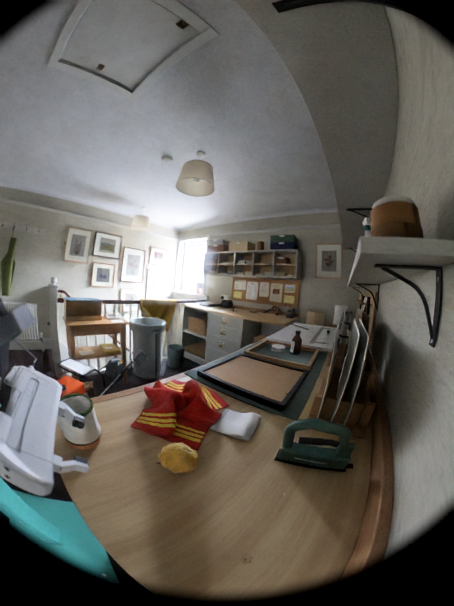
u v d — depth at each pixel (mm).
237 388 517
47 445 78
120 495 116
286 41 118
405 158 237
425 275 231
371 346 729
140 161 1498
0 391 632
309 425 234
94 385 1490
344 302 1995
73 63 298
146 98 755
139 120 953
